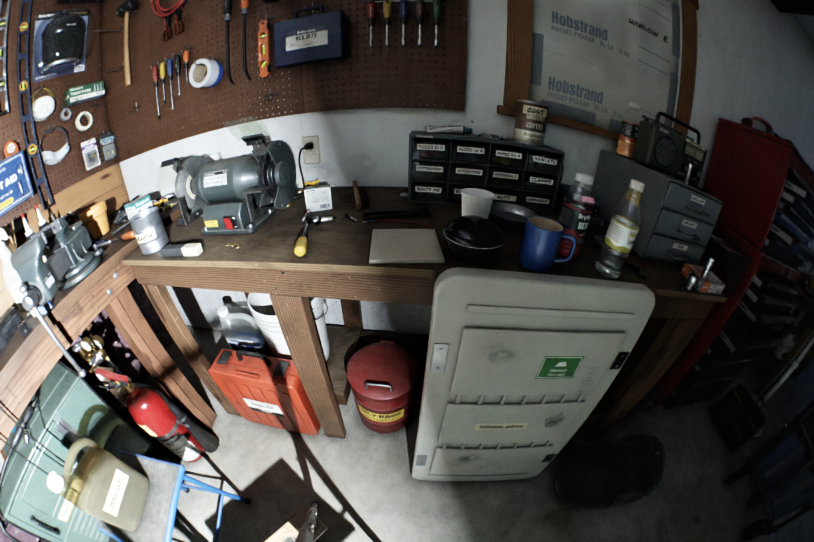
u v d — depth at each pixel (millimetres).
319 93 789
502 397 652
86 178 761
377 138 902
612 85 640
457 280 502
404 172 971
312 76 751
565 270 543
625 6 414
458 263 556
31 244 266
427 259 551
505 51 656
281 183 654
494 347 562
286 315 688
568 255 517
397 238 626
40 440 292
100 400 584
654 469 649
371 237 650
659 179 495
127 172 995
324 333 1162
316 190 763
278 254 592
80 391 503
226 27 582
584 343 535
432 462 864
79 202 753
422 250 581
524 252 532
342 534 792
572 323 523
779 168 262
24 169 359
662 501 676
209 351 1508
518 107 682
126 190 1052
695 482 668
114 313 624
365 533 801
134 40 546
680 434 920
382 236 634
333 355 1261
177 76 706
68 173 642
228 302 1484
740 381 1033
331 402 933
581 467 782
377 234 643
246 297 1376
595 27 518
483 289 506
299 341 744
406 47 675
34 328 307
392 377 1004
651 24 417
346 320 1391
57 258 380
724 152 528
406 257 557
